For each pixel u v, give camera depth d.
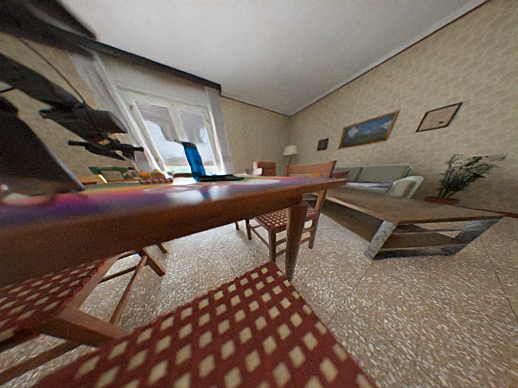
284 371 0.145
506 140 1.106
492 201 1.246
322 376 0.140
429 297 0.508
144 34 1.189
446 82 1.252
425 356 0.352
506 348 0.360
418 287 0.551
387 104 1.631
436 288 0.543
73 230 0.078
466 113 1.217
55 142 1.410
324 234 1.030
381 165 1.720
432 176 1.509
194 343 0.172
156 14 1.046
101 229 0.085
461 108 1.230
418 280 0.584
